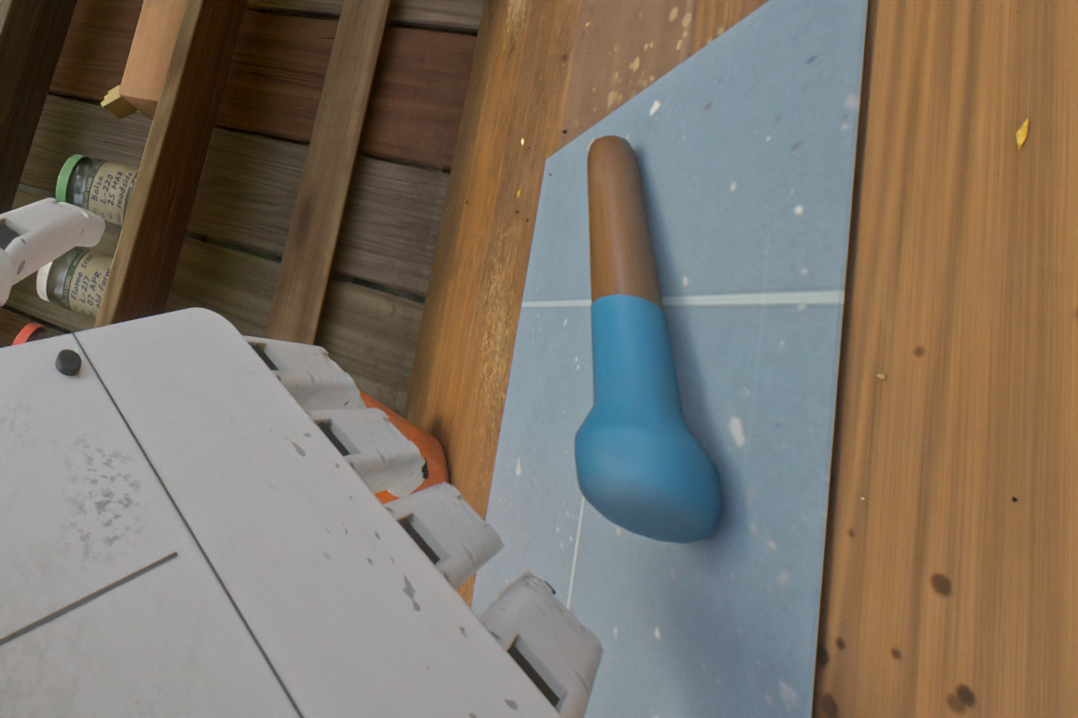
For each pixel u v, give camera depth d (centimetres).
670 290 18.6
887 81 12.6
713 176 17.7
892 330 11.3
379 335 75.8
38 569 7.1
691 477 13.9
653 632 15.8
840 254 12.5
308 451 10.0
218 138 90.4
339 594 8.1
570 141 32.0
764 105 16.1
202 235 89.7
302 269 77.2
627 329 17.1
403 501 11.4
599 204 21.0
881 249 11.9
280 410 10.6
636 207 20.4
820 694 11.1
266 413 10.4
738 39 18.0
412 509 11.2
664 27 23.7
